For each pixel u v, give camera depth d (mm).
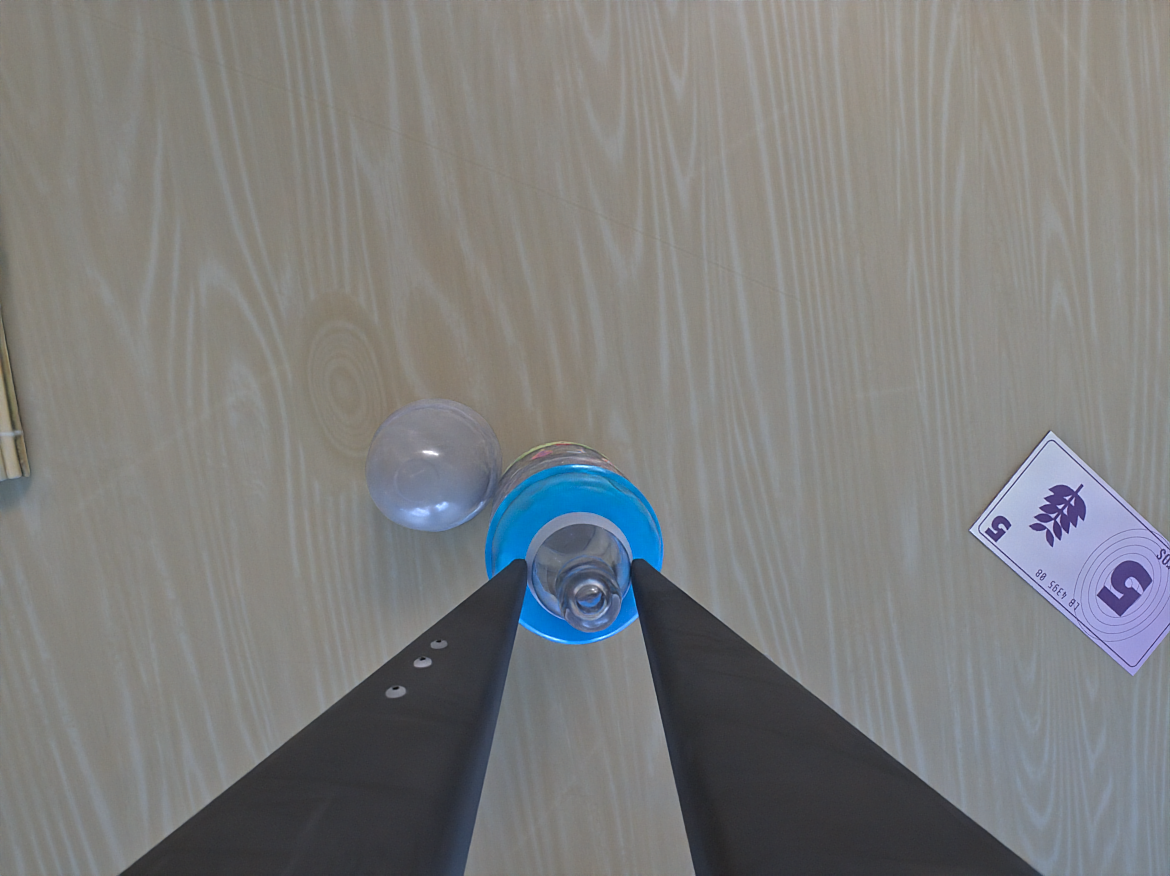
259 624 268
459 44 258
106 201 250
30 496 255
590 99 265
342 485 267
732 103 271
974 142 283
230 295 257
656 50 266
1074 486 300
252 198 255
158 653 264
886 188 281
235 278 256
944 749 304
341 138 257
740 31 269
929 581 297
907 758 303
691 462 281
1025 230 289
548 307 270
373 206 260
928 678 301
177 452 259
